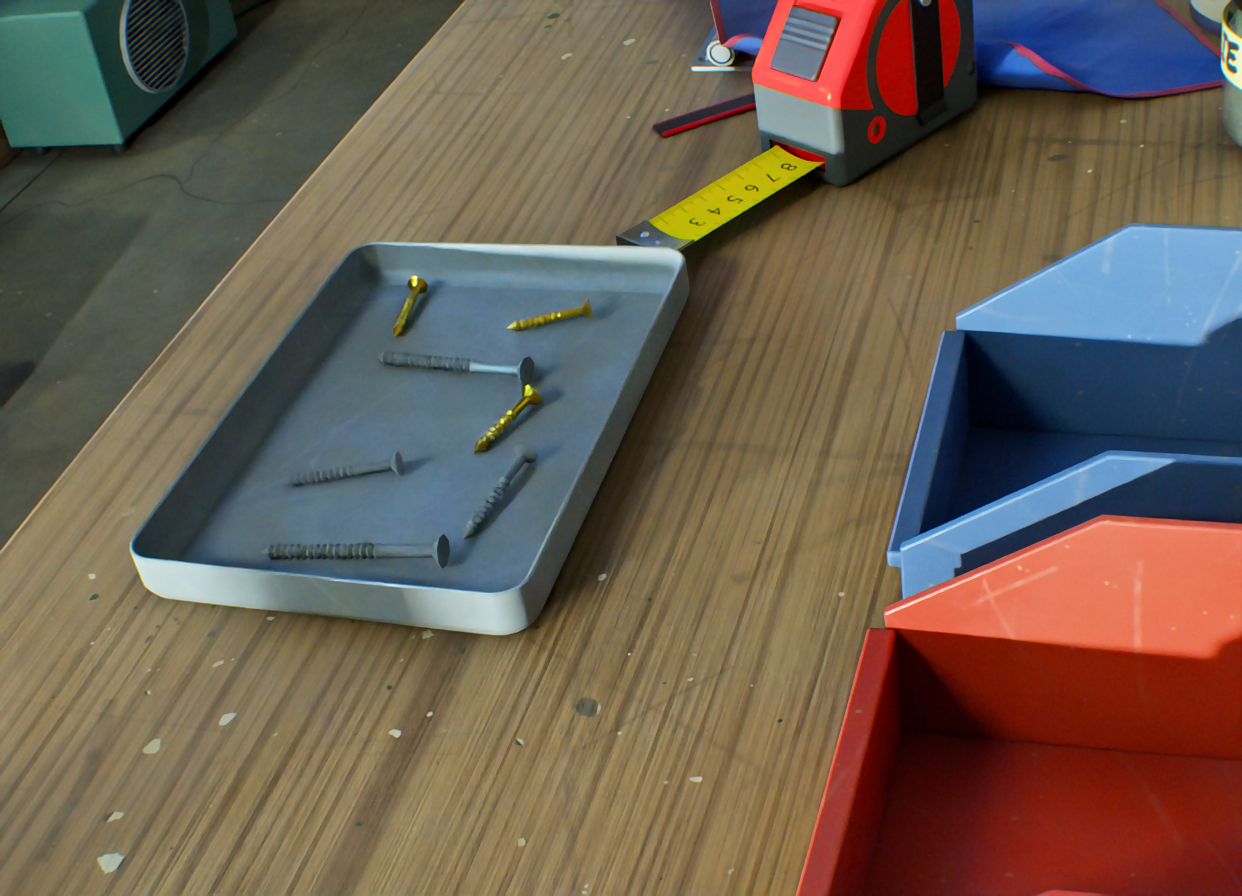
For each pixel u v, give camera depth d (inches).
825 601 18.29
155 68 118.60
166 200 110.41
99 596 20.16
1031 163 25.25
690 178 26.33
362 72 122.35
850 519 19.31
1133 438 19.45
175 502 20.59
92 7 111.08
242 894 16.12
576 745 17.13
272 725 17.97
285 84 122.89
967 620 15.29
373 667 18.48
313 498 20.91
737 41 28.63
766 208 25.24
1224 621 14.45
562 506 19.11
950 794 15.68
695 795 16.36
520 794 16.70
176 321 97.28
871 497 19.56
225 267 101.58
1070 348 18.99
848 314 22.66
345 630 19.04
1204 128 25.44
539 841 16.18
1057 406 19.52
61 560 20.85
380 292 24.69
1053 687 15.49
